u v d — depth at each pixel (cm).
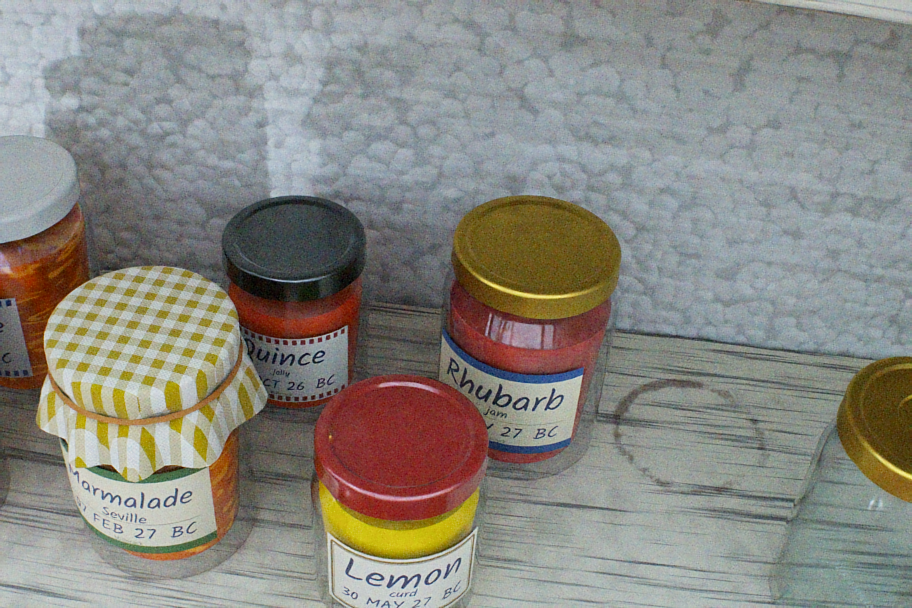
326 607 42.9
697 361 54.9
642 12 46.1
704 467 49.6
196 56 49.6
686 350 55.5
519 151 51.0
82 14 48.8
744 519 47.4
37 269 45.8
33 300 46.7
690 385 53.5
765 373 54.5
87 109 52.0
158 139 52.6
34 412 49.5
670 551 45.9
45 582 42.6
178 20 48.6
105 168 54.0
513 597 43.8
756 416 52.2
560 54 47.8
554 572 44.8
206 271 57.4
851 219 51.3
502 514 46.9
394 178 52.7
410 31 47.8
